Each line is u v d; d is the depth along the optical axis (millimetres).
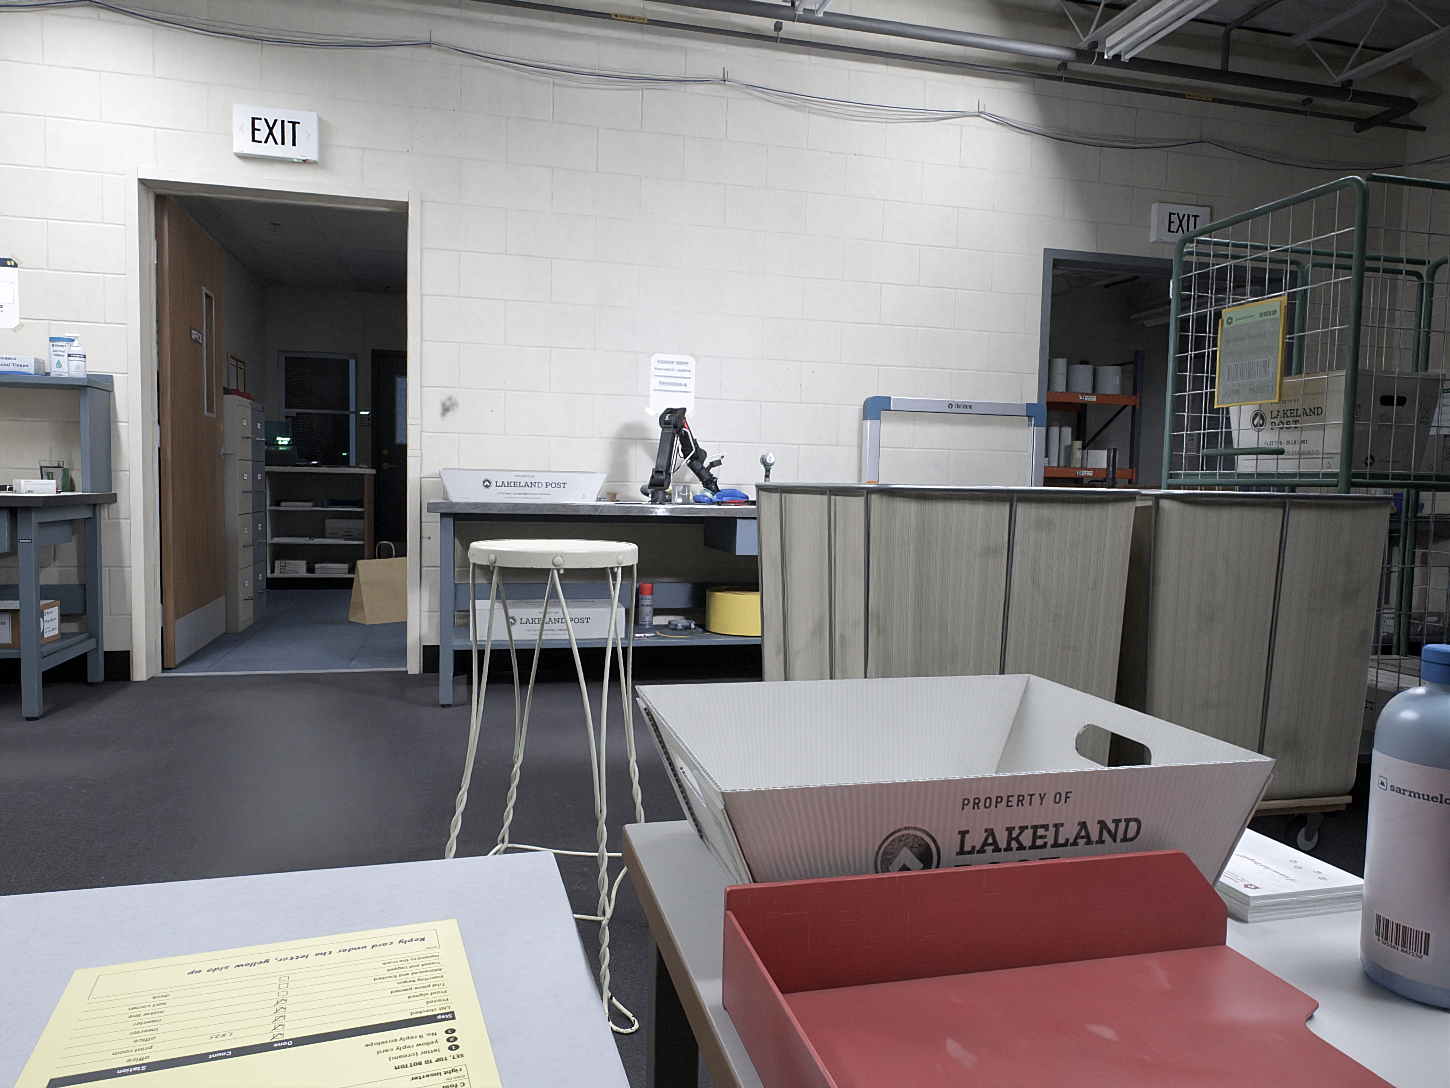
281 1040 509
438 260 4400
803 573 2481
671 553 4754
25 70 3964
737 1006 518
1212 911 622
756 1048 484
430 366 4423
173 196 6493
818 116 4783
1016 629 2138
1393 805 579
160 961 589
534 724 3607
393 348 9840
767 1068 466
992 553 2108
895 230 4920
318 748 3228
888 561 2046
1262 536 2262
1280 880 702
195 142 4131
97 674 4094
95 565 4064
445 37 4343
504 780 2929
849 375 4914
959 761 898
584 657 4679
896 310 4951
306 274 8931
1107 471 4921
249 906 667
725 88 4662
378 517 10035
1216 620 2251
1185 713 2270
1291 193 5477
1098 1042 512
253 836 2432
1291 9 5107
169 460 4391
